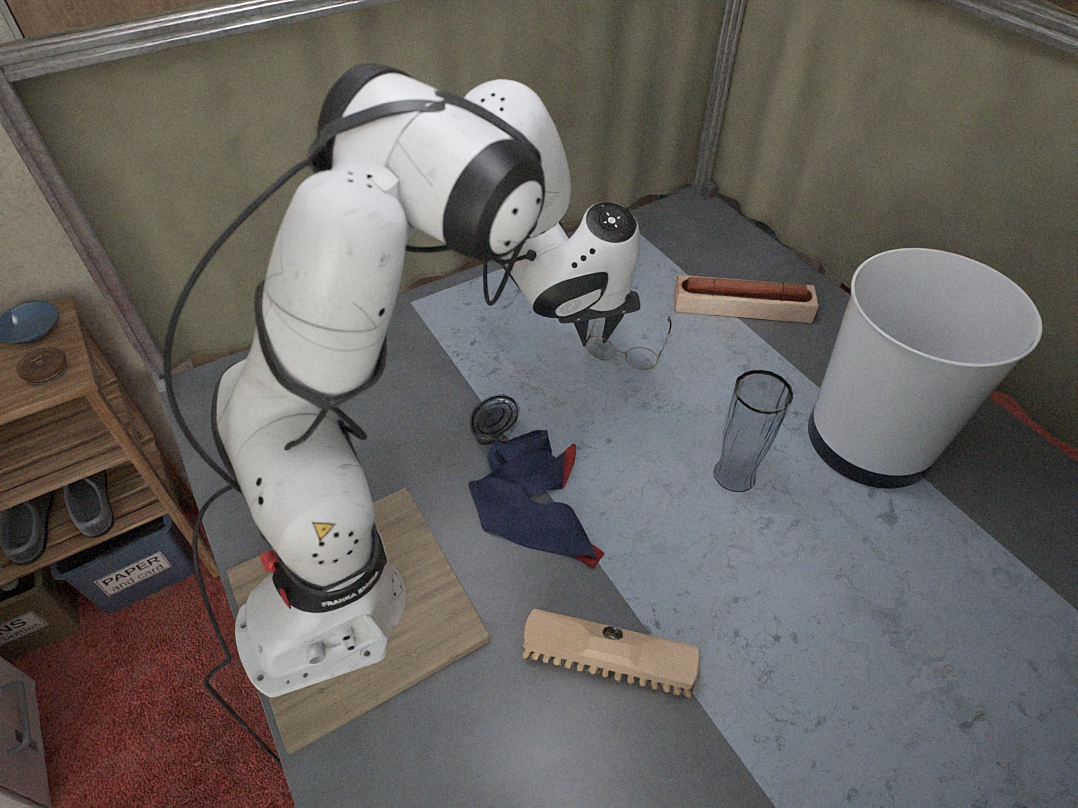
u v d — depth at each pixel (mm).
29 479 1411
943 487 1130
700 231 1585
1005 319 1017
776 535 1071
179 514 1615
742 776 853
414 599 984
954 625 978
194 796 1487
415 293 1443
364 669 920
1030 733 885
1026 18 957
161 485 1533
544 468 1119
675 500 1113
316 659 890
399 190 597
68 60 889
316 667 913
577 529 1058
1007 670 937
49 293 1445
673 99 1517
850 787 845
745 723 893
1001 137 1083
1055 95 999
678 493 1121
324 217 551
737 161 1608
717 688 921
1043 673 934
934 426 998
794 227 1514
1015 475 1146
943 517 1092
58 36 890
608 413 1231
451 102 603
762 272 1489
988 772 855
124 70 965
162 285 1200
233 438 702
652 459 1165
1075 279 1082
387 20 1110
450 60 1198
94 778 1510
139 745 1553
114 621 1741
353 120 593
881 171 1282
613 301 1076
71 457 1439
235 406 698
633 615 988
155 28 914
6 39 1143
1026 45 1013
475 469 1153
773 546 1059
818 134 1370
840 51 1264
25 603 1571
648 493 1121
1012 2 967
